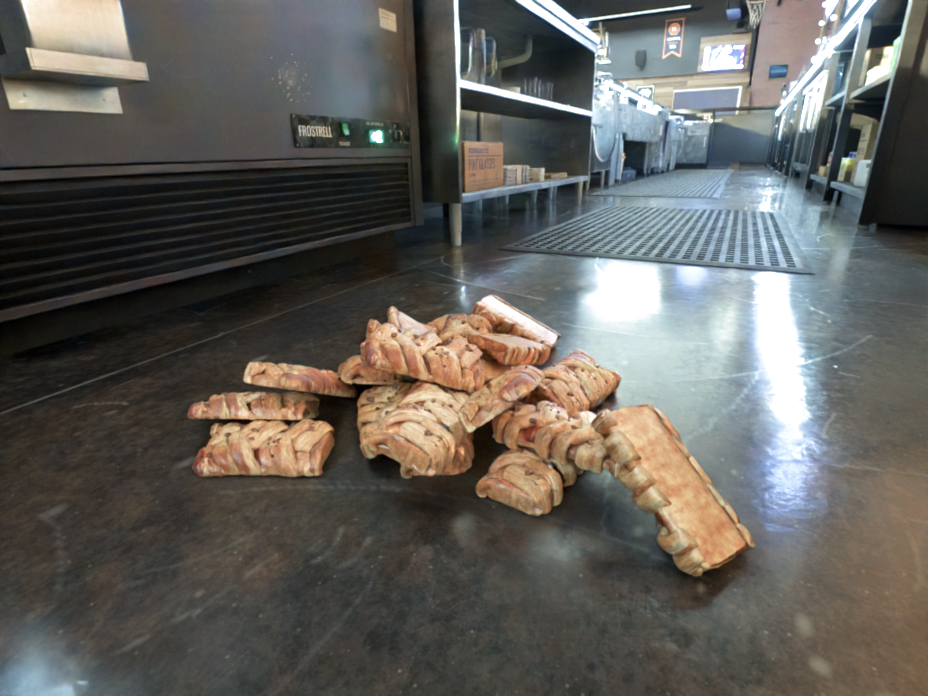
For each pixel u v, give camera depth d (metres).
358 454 0.521
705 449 0.517
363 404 0.582
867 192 1.906
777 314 0.938
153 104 0.847
